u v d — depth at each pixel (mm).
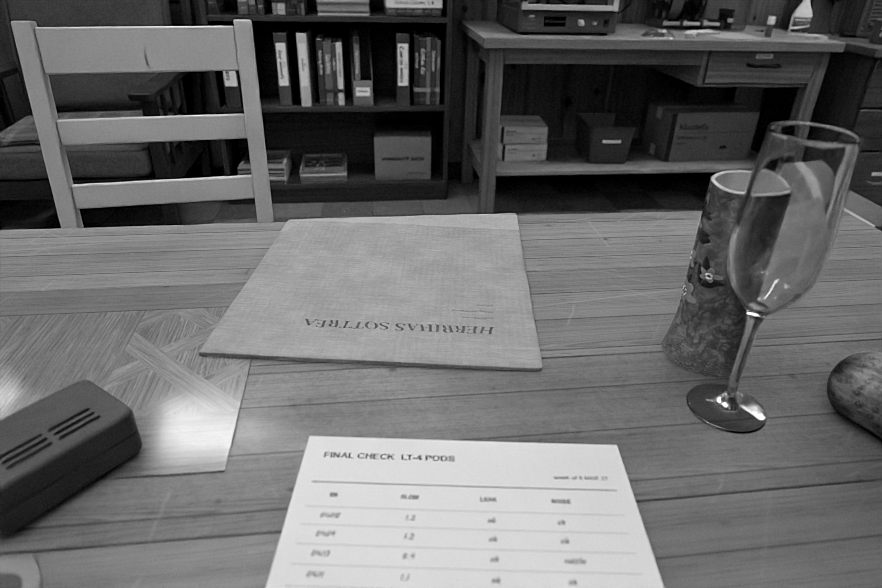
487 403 473
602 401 478
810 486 408
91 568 340
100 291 610
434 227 756
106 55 1038
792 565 352
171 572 340
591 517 369
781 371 518
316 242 713
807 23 2619
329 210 2766
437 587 327
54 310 577
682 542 365
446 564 339
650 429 451
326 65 2575
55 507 376
